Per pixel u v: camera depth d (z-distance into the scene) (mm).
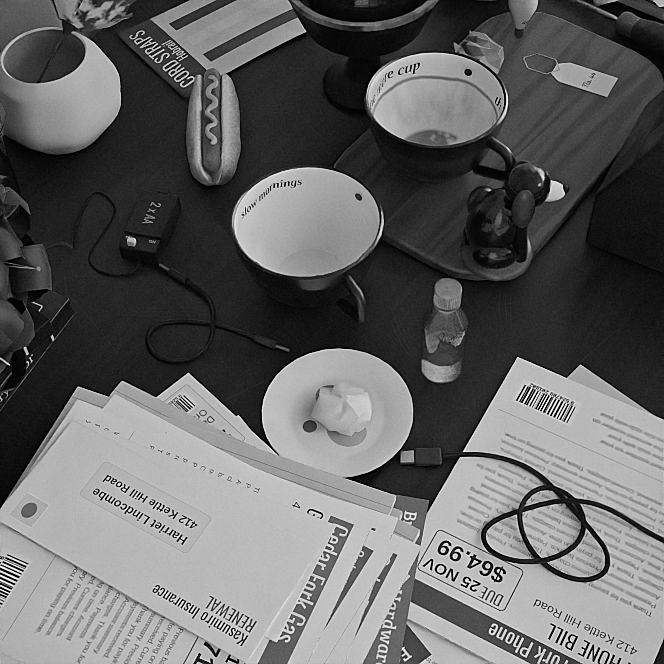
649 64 1287
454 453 1000
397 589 863
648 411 1030
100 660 833
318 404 1017
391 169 1200
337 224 1133
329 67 1319
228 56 1326
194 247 1161
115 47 1351
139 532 889
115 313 1114
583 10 1368
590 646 897
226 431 992
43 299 1094
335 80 1285
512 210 1041
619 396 1036
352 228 1123
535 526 960
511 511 963
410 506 953
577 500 956
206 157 1170
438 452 1000
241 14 1369
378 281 1128
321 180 1109
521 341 1080
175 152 1243
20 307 953
